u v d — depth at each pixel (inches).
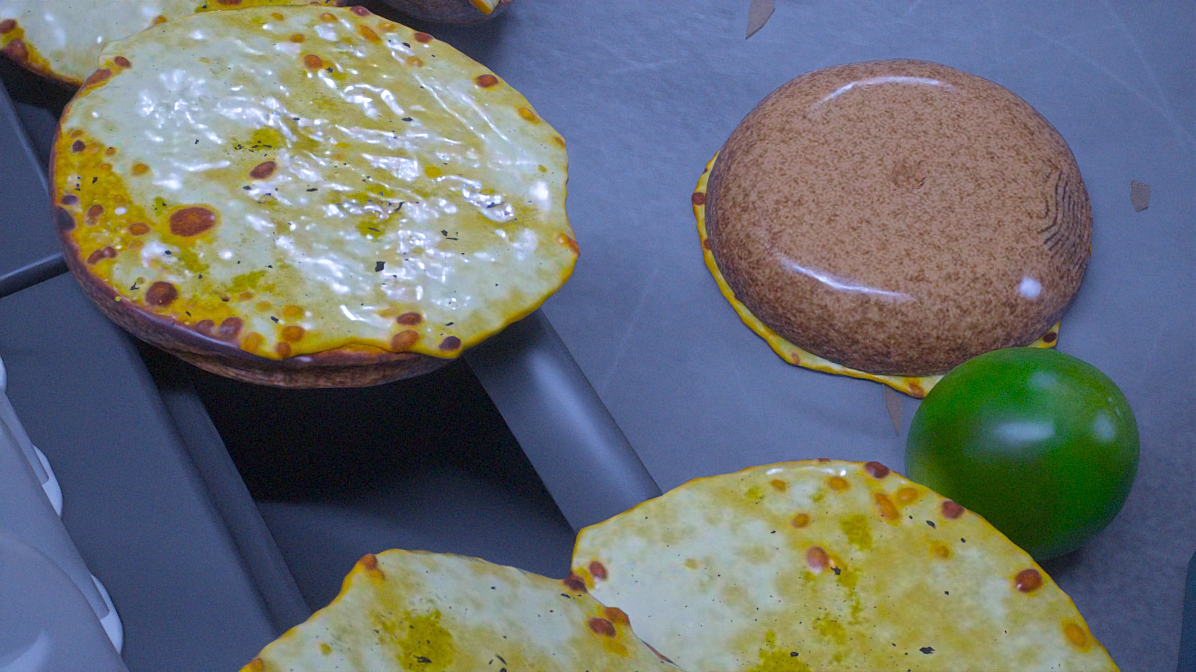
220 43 15.39
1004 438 15.92
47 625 9.88
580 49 21.05
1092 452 15.86
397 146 15.02
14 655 12.38
